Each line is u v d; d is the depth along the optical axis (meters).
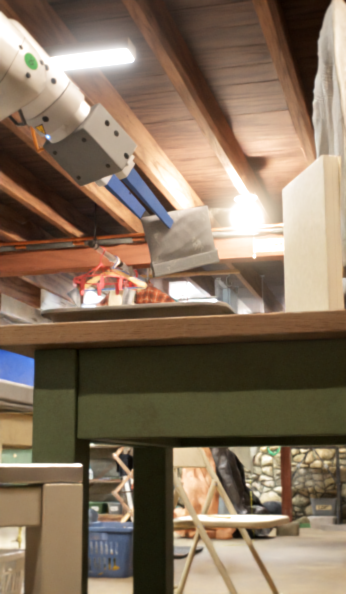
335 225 1.114
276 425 1.046
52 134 1.142
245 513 8.101
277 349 1.062
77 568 0.786
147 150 4.528
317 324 1.009
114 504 10.423
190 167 5.098
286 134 4.610
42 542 0.773
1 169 4.781
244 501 8.344
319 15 3.408
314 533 8.796
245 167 4.910
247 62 3.798
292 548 7.083
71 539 0.787
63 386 1.111
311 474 10.301
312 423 1.037
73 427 1.099
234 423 1.058
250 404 1.058
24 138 4.129
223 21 3.449
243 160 4.857
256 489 10.400
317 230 1.138
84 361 1.117
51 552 0.775
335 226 1.114
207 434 1.064
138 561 1.477
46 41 3.265
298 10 3.370
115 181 1.225
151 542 1.478
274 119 4.410
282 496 8.590
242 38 3.586
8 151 4.830
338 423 1.030
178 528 3.129
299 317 1.016
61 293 7.785
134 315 1.119
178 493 3.033
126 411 1.093
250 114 4.347
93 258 6.062
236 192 5.557
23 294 8.013
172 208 5.892
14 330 1.097
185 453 3.291
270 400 1.053
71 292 5.394
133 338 1.058
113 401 1.099
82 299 8.289
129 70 3.867
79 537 0.792
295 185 1.220
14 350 1.136
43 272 6.215
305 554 6.561
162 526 1.478
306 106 4.119
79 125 1.138
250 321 1.028
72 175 1.205
